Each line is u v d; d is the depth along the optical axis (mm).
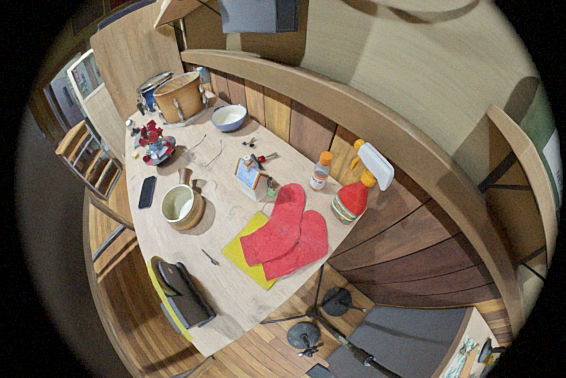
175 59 757
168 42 612
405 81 190
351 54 229
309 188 469
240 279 322
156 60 646
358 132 290
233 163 508
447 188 189
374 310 814
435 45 104
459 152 171
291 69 316
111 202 1172
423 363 157
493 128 89
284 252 332
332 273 1040
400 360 263
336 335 394
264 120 605
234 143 560
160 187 441
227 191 449
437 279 327
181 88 495
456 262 245
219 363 573
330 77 300
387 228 443
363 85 259
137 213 379
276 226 379
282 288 317
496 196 117
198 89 577
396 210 370
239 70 436
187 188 392
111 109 852
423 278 392
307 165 516
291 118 484
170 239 353
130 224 934
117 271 786
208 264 333
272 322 801
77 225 291
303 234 378
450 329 193
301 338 729
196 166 491
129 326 515
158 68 704
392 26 134
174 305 184
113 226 1025
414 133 207
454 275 258
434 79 145
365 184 284
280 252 332
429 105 180
